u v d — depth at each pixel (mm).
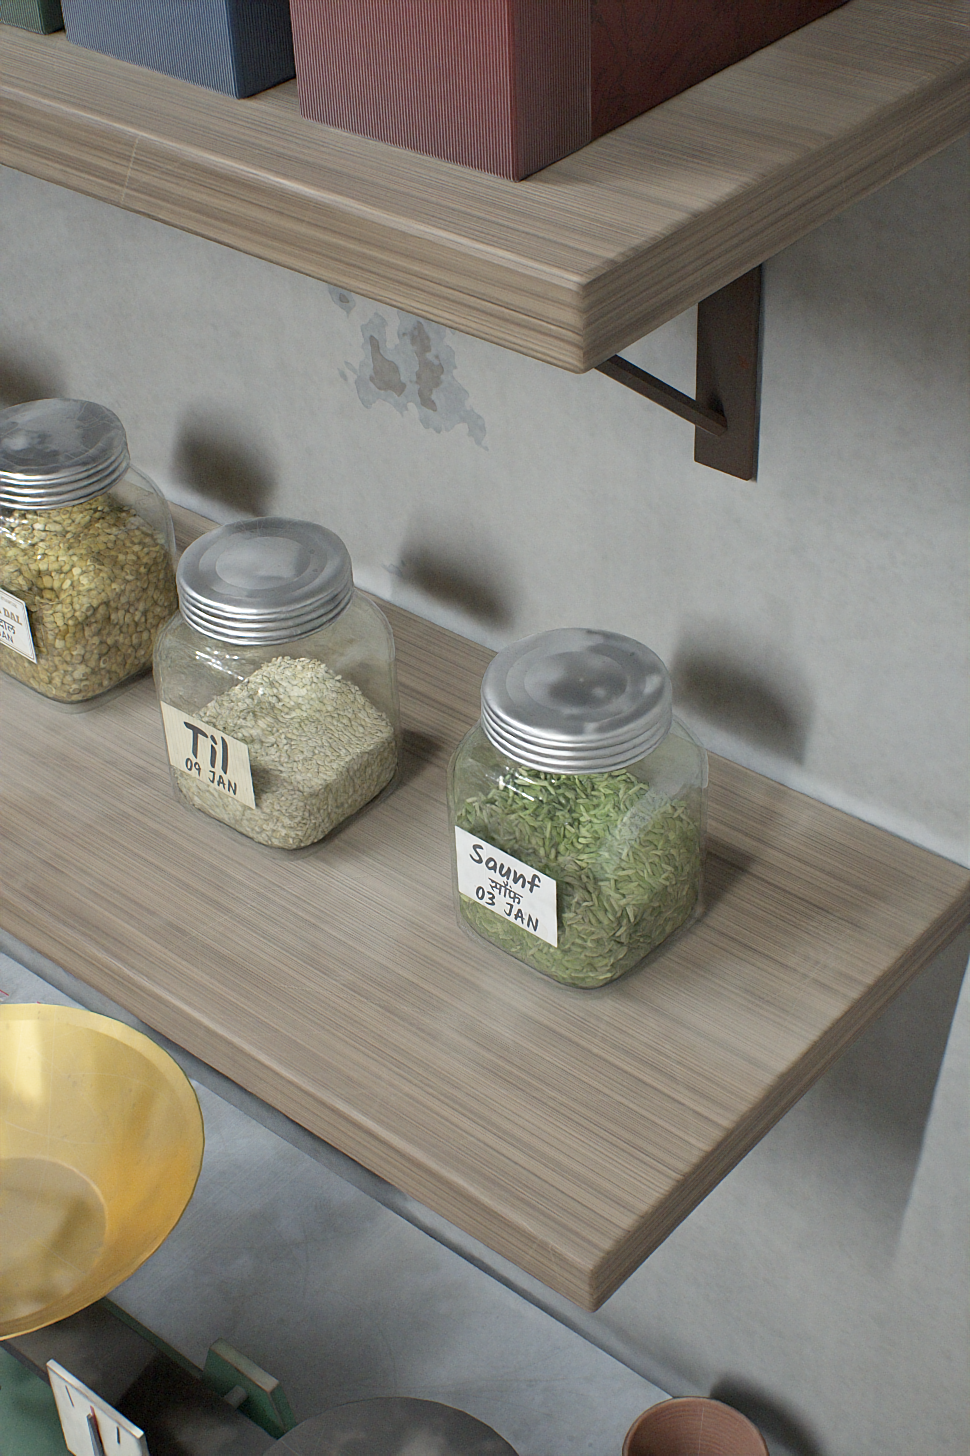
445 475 899
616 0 511
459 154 514
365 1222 1218
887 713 801
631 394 807
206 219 539
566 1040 744
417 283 500
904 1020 878
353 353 900
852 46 569
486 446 874
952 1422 992
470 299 491
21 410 884
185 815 848
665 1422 1041
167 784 863
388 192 507
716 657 846
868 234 702
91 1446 963
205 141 535
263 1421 1029
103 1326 1054
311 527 805
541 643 741
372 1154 724
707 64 551
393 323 874
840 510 767
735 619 829
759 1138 732
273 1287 1185
